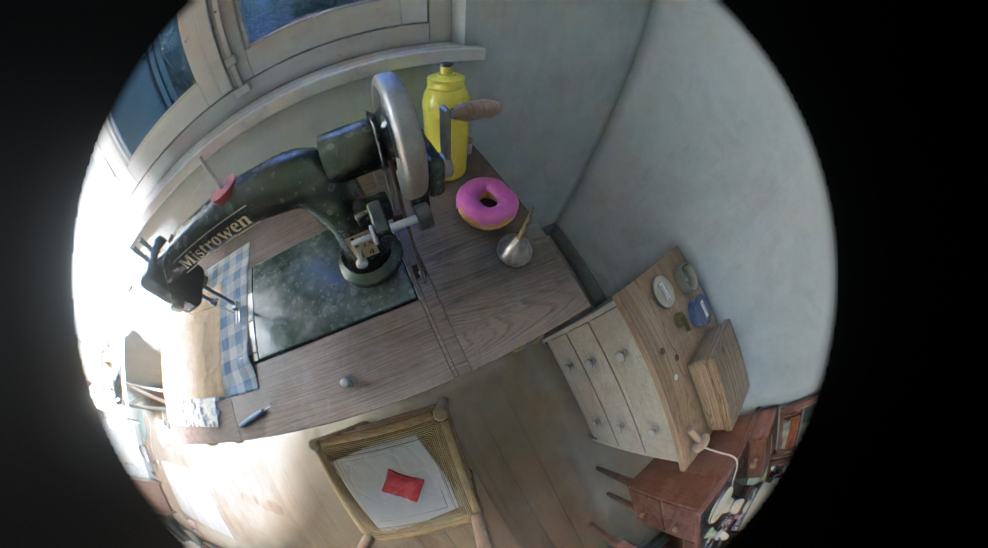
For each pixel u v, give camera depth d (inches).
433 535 24.64
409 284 13.01
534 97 18.44
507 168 26.98
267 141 11.87
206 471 20.55
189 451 21.25
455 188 16.34
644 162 22.44
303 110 11.64
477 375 38.57
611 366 23.47
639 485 17.09
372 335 11.90
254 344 11.02
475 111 7.73
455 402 36.53
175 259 4.97
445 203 15.71
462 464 18.41
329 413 9.97
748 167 8.18
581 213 39.06
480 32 11.16
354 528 23.86
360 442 18.76
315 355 11.26
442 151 9.42
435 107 11.11
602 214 34.24
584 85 18.01
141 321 11.47
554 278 13.48
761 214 8.36
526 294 13.03
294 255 13.71
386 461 18.16
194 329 10.84
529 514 26.54
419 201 14.37
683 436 12.26
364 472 17.39
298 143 13.61
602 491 27.06
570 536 22.61
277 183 6.06
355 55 11.25
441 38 12.38
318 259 13.60
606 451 31.13
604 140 26.97
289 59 8.82
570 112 21.45
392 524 14.65
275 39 6.71
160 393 21.77
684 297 18.85
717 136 10.54
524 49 13.22
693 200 17.54
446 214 15.30
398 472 17.70
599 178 31.55
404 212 9.21
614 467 29.24
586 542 20.91
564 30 11.49
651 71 13.58
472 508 15.93
